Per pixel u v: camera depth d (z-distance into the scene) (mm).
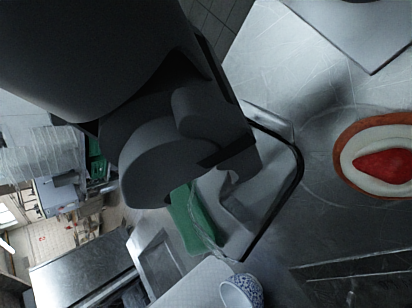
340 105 196
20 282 4048
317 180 230
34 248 7652
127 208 4024
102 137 71
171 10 54
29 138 2157
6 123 1884
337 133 203
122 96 53
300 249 269
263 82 251
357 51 168
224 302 352
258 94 260
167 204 141
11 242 7459
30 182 5179
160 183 93
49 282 2958
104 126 67
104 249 3552
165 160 74
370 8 156
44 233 8089
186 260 549
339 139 165
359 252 215
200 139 69
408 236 181
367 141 140
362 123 151
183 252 551
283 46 222
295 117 231
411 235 179
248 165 104
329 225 232
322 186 227
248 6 1106
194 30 103
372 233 201
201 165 87
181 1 1485
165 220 592
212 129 65
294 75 221
